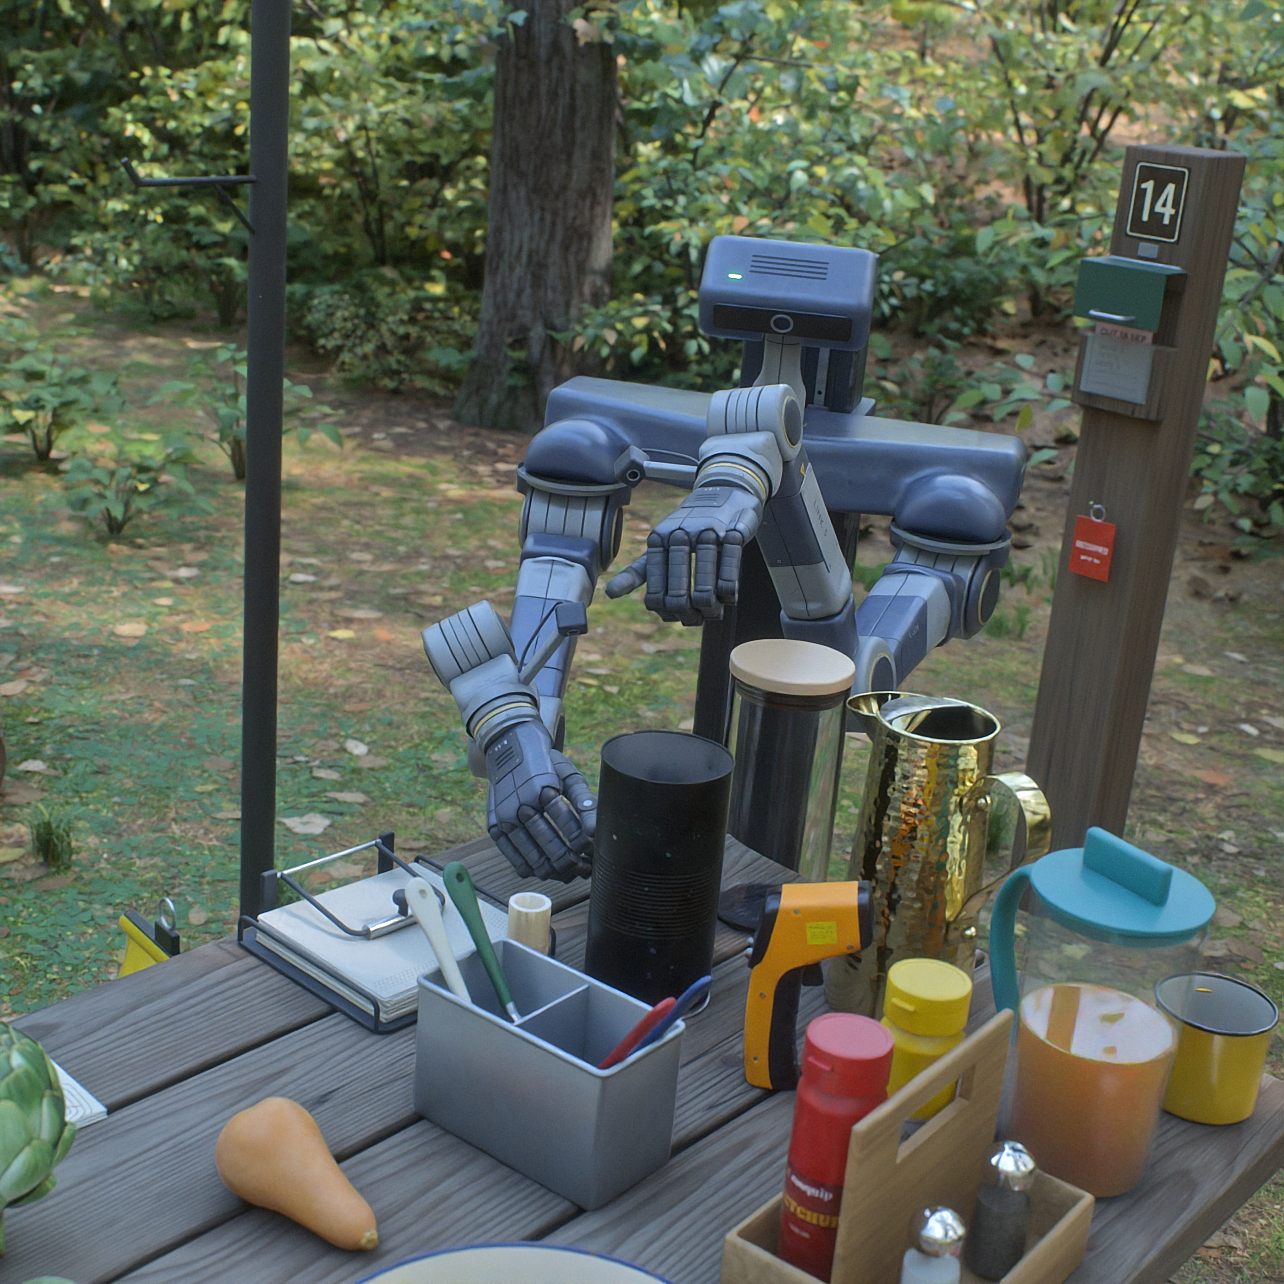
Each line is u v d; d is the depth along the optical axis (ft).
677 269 22.452
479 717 5.351
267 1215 3.975
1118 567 10.230
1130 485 10.087
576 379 7.356
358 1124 4.305
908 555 6.709
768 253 6.627
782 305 6.514
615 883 4.729
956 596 6.521
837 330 6.550
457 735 12.791
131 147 35.610
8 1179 3.580
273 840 9.199
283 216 8.194
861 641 5.894
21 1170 3.581
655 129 23.194
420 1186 4.111
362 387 22.298
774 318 6.543
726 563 4.884
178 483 15.882
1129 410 9.867
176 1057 4.497
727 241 6.665
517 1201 4.090
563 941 5.177
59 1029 4.567
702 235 19.684
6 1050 3.596
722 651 7.627
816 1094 3.680
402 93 26.739
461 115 21.833
